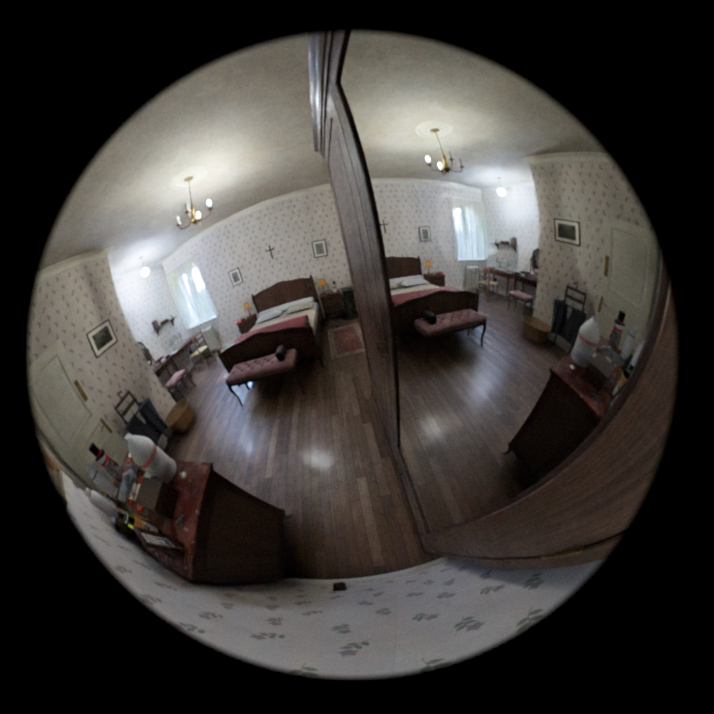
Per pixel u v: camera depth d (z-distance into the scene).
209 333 3.831
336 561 0.673
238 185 1.619
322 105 0.257
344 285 4.020
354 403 1.920
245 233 3.014
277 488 1.198
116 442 0.689
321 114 0.322
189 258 2.916
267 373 1.971
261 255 3.355
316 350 2.440
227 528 0.435
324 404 1.987
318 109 0.294
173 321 3.249
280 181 2.035
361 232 0.542
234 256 3.221
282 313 3.788
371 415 1.740
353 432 1.609
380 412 1.476
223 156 0.828
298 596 0.271
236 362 2.356
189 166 0.660
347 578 0.556
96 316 0.677
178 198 1.056
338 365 2.580
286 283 3.724
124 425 0.973
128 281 1.682
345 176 0.476
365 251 0.574
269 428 1.796
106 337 0.871
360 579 0.513
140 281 2.045
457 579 0.220
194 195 1.236
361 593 0.315
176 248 2.571
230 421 1.952
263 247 3.273
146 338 2.317
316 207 3.016
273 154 1.198
